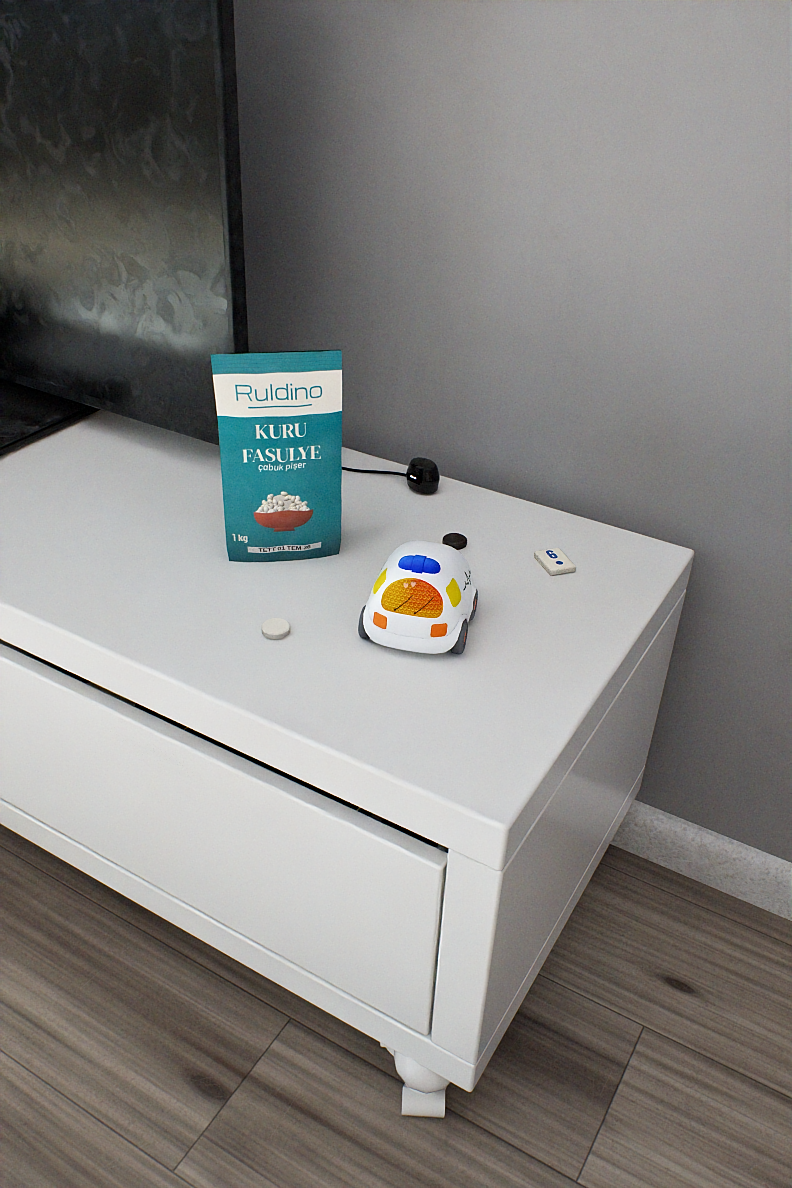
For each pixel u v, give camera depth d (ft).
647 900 3.979
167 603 2.957
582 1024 3.509
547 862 2.771
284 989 3.589
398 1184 3.030
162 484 3.584
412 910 2.599
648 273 3.082
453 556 2.820
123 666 2.746
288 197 3.621
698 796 3.928
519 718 2.575
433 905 2.543
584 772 2.831
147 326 3.464
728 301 2.997
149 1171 3.035
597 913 3.918
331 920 2.820
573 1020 3.521
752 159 2.781
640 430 3.339
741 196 2.841
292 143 3.509
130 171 3.185
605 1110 3.247
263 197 3.676
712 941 3.821
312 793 2.658
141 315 3.454
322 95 3.364
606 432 3.407
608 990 3.628
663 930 3.858
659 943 3.807
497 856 2.314
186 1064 3.334
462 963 2.590
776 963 3.744
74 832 3.392
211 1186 3.005
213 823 2.903
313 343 3.870
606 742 2.985
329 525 3.131
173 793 2.940
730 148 2.797
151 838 3.134
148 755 2.913
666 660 3.504
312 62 3.326
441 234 3.379
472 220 3.298
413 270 3.498
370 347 3.742
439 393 3.680
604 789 3.212
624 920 3.893
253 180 3.664
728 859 3.933
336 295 3.712
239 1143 3.118
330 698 2.617
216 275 3.203
